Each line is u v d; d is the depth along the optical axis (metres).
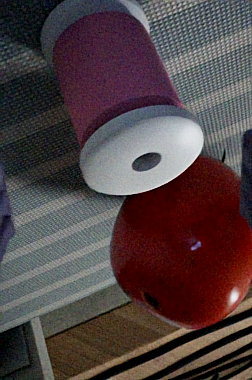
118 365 0.427
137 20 0.125
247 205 0.082
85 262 0.248
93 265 0.255
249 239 0.170
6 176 0.170
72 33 0.118
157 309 0.166
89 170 0.108
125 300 0.423
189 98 0.173
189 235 0.157
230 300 0.166
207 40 0.153
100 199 0.205
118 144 0.104
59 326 0.421
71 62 0.116
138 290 0.166
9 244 0.207
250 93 0.185
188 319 0.165
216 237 0.159
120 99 0.106
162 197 0.167
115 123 0.103
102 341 0.410
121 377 0.470
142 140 0.106
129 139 0.104
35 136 0.159
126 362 0.429
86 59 0.114
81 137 0.111
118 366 0.428
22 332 0.308
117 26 0.118
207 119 0.188
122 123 0.102
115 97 0.107
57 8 0.121
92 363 0.403
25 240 0.209
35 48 0.131
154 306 0.167
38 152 0.166
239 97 0.184
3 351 0.304
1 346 0.306
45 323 0.424
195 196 0.166
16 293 0.247
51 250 0.225
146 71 0.112
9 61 0.131
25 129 0.155
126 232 0.168
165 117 0.104
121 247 0.169
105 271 0.267
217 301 0.163
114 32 0.117
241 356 0.634
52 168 0.176
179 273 0.156
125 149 0.106
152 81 0.111
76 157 0.176
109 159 0.107
